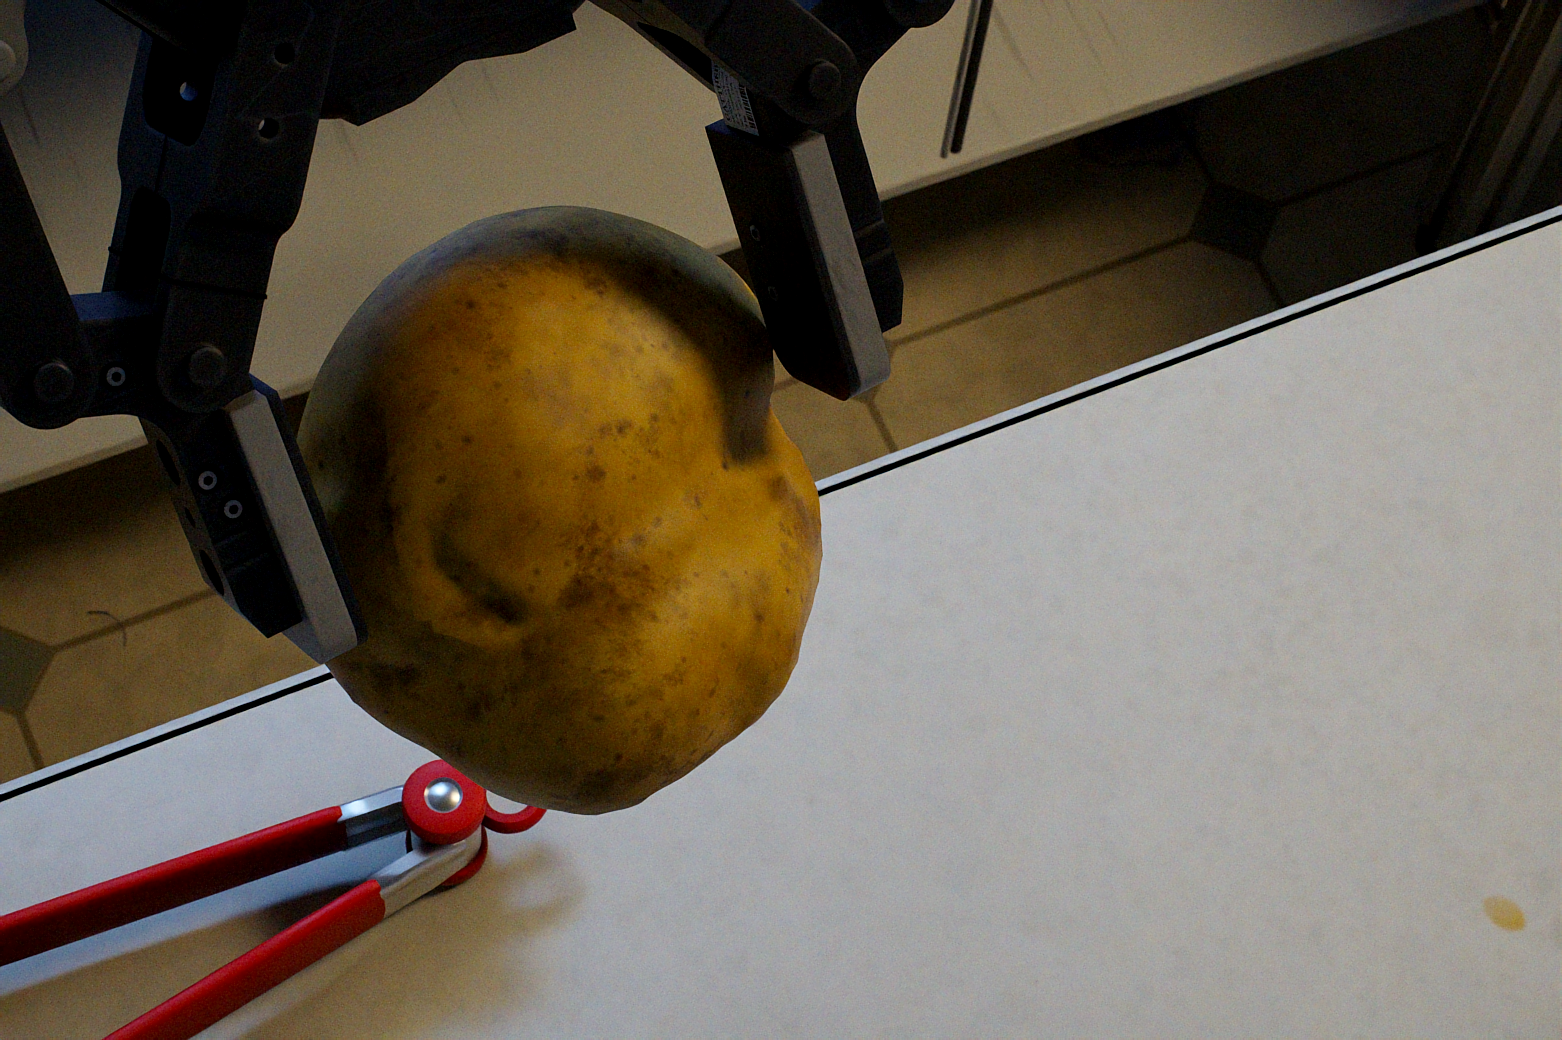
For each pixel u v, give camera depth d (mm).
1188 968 657
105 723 1634
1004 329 1763
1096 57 1564
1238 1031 652
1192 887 665
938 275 1774
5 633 1651
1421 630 692
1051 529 696
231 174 395
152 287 420
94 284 1477
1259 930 662
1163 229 1796
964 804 669
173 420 410
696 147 1528
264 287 406
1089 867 665
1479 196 1715
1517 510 706
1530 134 1683
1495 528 704
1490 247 733
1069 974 655
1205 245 1793
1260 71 1574
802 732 673
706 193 1518
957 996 652
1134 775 674
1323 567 697
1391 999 657
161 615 1661
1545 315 727
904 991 651
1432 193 1759
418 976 646
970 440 704
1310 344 720
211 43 397
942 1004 651
